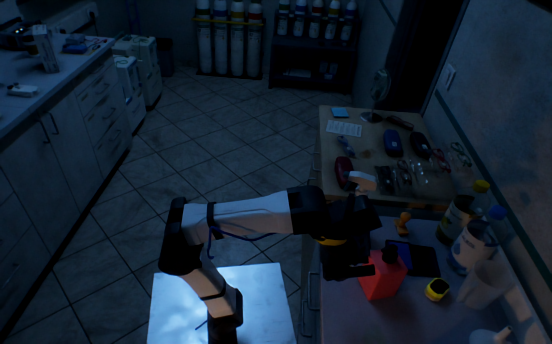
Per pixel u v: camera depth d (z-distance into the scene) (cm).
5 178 152.9
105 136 235.6
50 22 261.2
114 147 250.0
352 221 63.9
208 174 267.5
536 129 96.9
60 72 186.0
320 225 60.8
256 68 392.2
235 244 218.4
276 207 60.9
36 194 173.8
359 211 62.4
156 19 380.3
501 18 118.7
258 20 358.5
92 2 307.1
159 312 95.4
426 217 129.8
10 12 214.9
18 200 162.1
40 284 189.8
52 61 181.8
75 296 185.8
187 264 64.5
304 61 399.8
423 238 115.4
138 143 292.1
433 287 97.5
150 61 311.1
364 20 350.3
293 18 370.2
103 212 231.8
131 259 205.4
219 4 350.6
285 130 320.9
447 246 113.4
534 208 94.7
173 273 66.0
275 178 268.7
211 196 249.4
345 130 158.9
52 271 196.4
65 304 182.1
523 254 97.0
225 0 363.1
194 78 390.5
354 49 350.1
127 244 213.4
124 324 176.1
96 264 201.4
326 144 149.8
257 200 63.0
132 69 275.9
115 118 247.0
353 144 151.1
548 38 95.9
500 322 94.4
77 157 205.6
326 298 96.6
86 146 213.9
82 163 211.5
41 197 177.8
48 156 179.8
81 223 223.6
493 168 114.5
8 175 154.5
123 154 279.8
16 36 199.4
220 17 358.1
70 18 275.8
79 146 206.5
